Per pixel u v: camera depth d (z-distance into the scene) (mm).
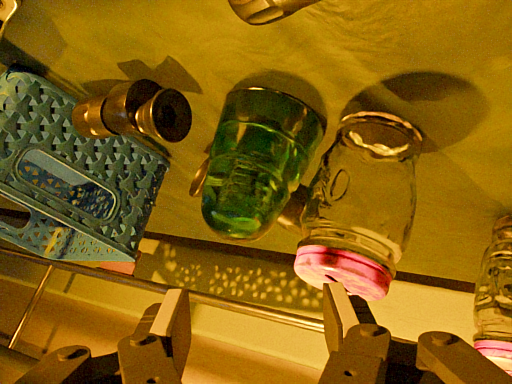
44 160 694
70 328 1078
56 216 477
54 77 482
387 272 326
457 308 732
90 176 506
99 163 514
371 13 287
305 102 384
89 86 475
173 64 397
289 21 314
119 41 394
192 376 893
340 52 323
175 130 413
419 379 137
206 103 433
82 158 504
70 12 381
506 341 379
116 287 1046
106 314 1053
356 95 357
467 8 263
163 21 354
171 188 647
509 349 376
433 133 366
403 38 296
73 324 1080
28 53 458
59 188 743
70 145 497
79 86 482
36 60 464
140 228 561
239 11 262
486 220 453
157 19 354
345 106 372
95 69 444
